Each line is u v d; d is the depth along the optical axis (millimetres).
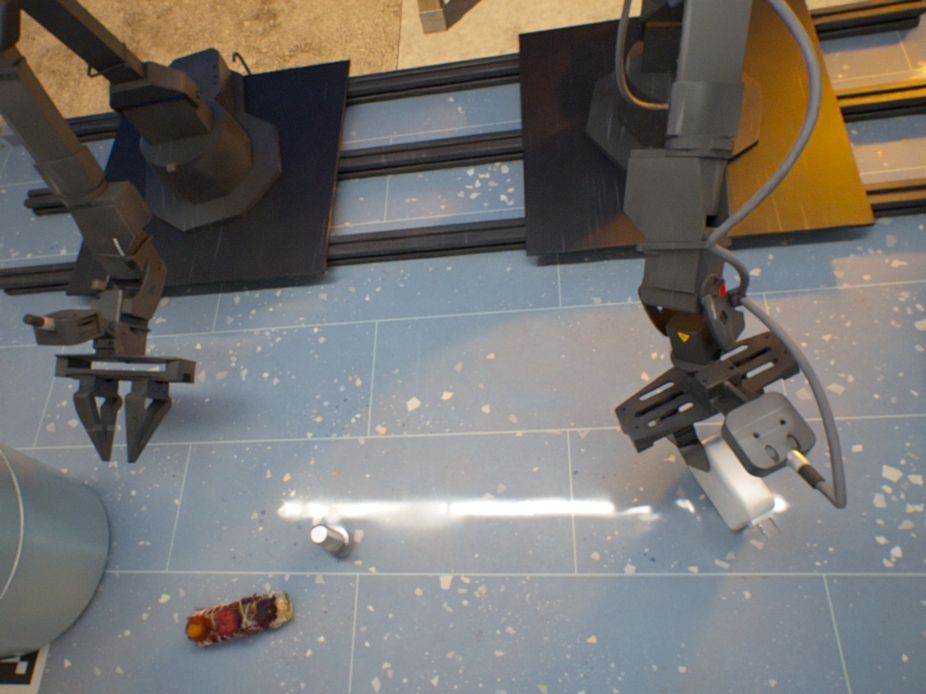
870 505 601
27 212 998
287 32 2492
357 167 872
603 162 783
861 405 641
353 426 737
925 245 699
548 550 639
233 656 653
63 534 647
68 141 588
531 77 865
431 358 755
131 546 726
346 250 808
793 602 579
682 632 586
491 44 2247
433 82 916
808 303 696
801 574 588
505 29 2266
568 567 629
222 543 707
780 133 752
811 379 408
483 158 853
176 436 776
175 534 722
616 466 662
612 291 747
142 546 723
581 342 728
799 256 721
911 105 762
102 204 616
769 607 581
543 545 642
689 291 440
